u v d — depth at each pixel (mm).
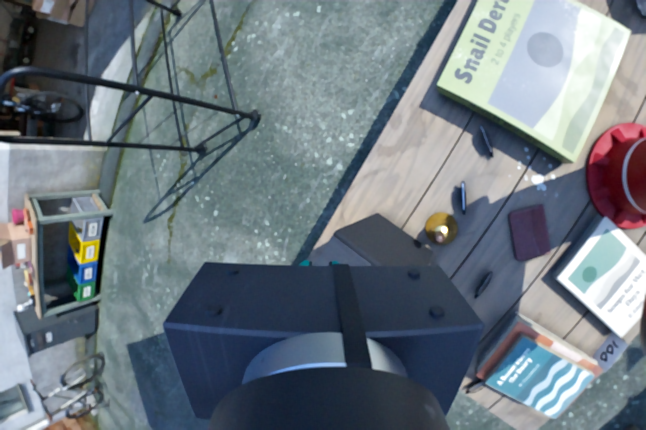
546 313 497
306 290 122
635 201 335
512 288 527
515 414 529
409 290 123
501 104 454
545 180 482
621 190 365
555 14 382
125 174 2327
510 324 498
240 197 1741
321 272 137
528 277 511
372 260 395
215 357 98
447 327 98
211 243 1893
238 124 1699
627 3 347
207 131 1816
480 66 460
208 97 1791
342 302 110
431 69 555
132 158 2253
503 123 480
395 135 604
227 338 95
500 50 440
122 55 2273
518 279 521
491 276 545
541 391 432
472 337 99
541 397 432
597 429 951
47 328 2319
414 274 133
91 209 2382
